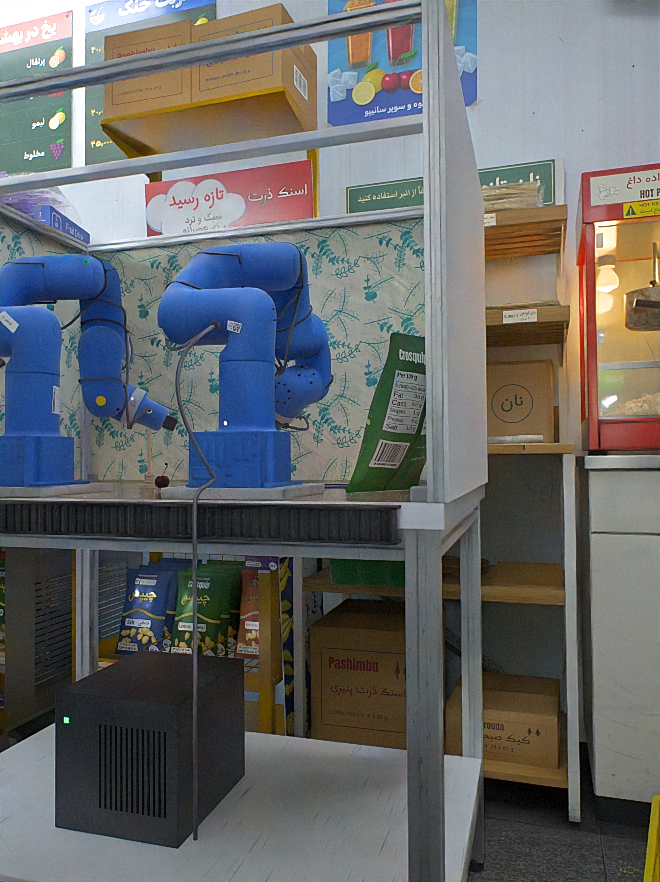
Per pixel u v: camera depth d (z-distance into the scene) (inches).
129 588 80.64
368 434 39.58
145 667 50.44
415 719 31.75
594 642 60.76
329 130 46.05
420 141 87.45
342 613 76.88
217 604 76.86
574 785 61.73
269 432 35.67
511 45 84.22
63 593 77.12
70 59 104.17
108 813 43.93
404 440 40.04
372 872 39.95
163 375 66.28
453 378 33.52
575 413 80.96
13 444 39.20
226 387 37.21
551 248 78.05
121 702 43.85
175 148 87.29
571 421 81.08
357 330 60.75
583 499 71.06
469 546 55.95
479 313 51.00
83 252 68.46
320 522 31.78
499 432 76.39
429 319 31.59
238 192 85.63
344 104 90.64
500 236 73.68
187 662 51.61
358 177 89.88
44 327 41.60
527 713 65.32
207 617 76.15
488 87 84.96
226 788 49.15
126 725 43.70
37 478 39.77
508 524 83.02
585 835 60.15
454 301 34.48
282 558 70.55
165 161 49.68
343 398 60.97
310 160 82.54
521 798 66.77
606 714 60.32
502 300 83.85
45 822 45.75
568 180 81.81
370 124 45.23
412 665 31.84
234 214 85.98
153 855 41.83
